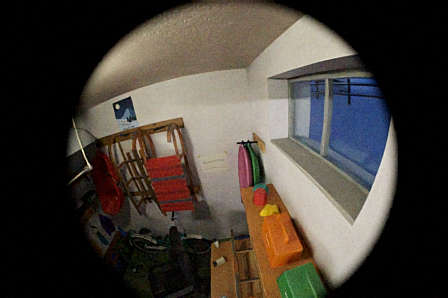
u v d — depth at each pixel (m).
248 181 1.005
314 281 0.300
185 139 1.384
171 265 1.275
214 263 1.007
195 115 1.292
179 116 1.278
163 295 0.922
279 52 0.494
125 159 1.358
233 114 1.324
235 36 0.446
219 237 2.123
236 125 1.374
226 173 1.602
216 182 1.643
